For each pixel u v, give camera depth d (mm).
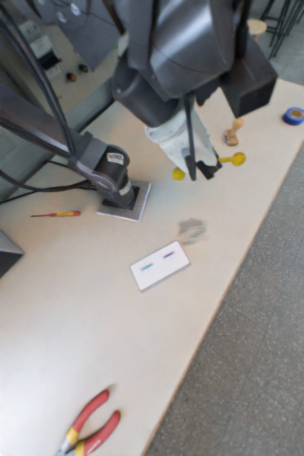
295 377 927
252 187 448
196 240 403
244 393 915
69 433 276
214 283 364
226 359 976
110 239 417
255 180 455
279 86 594
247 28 115
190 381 949
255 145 501
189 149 173
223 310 1071
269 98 132
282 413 877
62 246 418
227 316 1057
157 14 98
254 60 126
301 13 2249
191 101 166
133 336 337
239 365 962
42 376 321
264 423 867
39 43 317
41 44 320
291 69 1950
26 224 448
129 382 310
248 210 424
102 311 357
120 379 312
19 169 525
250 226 408
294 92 578
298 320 1026
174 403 918
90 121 647
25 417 300
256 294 1093
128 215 425
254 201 432
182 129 176
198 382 945
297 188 1365
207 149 204
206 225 415
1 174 261
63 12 107
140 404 297
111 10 102
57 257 408
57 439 287
